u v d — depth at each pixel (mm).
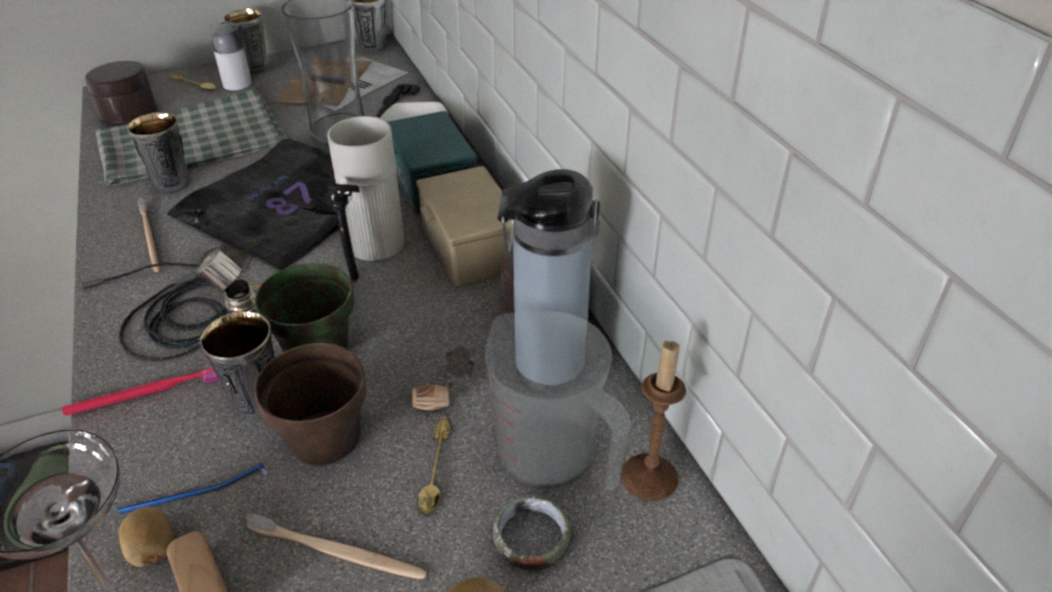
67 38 1470
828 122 516
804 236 569
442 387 887
